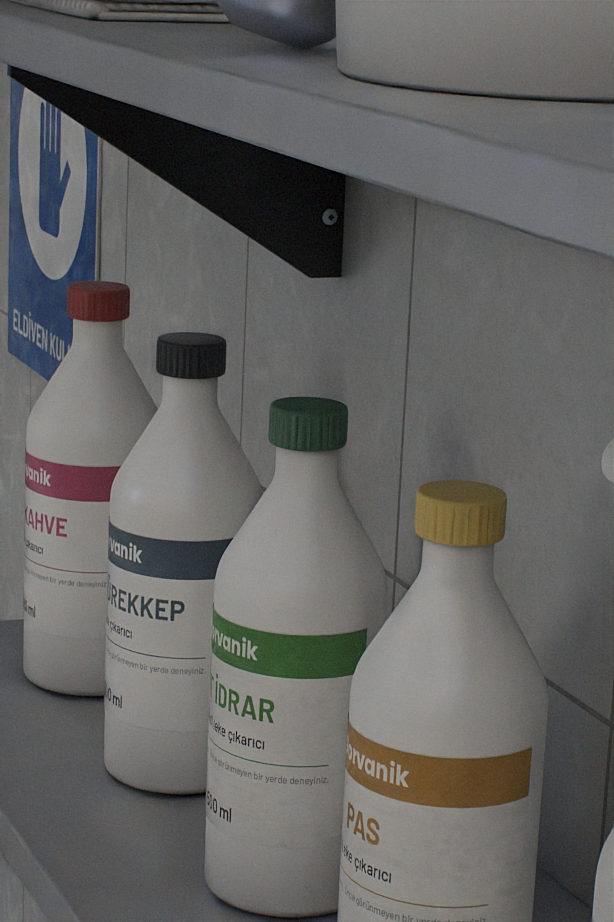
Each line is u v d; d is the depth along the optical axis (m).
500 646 0.759
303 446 0.868
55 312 1.543
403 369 1.055
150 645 0.996
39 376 1.597
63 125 1.502
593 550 0.904
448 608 0.758
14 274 1.629
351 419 1.112
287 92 0.652
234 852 0.898
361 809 0.773
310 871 0.893
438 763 0.752
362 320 1.093
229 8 0.780
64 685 1.127
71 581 1.113
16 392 1.653
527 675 0.764
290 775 0.881
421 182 0.576
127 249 1.406
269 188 1.086
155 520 0.982
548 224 0.518
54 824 0.979
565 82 0.640
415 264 1.037
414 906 0.766
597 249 0.499
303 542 0.869
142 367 1.393
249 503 0.995
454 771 0.753
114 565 1.004
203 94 0.714
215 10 0.913
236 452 0.999
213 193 1.075
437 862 0.761
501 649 0.759
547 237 0.519
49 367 1.563
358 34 0.674
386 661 0.763
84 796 1.010
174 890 0.921
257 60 0.740
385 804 0.764
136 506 0.986
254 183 1.082
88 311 1.098
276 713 0.876
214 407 0.997
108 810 0.996
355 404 1.107
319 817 0.887
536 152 0.522
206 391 0.991
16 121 1.602
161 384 1.363
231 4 0.778
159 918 0.896
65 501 1.104
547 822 0.953
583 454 0.907
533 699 0.763
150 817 0.991
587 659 0.914
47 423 1.103
